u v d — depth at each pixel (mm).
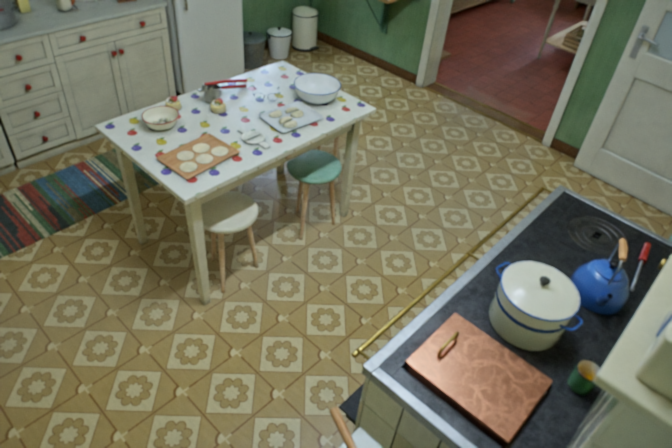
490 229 3266
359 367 2425
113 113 3601
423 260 3004
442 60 5220
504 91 4798
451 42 5615
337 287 2792
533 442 1322
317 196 3374
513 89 4848
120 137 2363
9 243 2828
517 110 4530
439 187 3561
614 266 1636
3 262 2725
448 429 1331
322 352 2471
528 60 5421
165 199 3227
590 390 1422
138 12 3352
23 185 3212
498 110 4494
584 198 2160
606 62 3526
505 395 1389
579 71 3666
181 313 2575
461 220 3310
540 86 4953
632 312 1693
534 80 5047
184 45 3710
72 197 3164
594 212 2093
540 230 1979
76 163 3433
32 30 2953
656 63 3199
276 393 2288
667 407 843
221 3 3758
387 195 3444
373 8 4699
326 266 2904
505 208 3443
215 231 2408
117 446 2047
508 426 1320
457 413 1369
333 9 5036
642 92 3347
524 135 4206
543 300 1471
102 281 2686
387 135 4023
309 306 2677
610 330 1627
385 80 4758
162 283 2711
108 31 3277
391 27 4655
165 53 3656
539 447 1313
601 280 1643
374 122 4159
